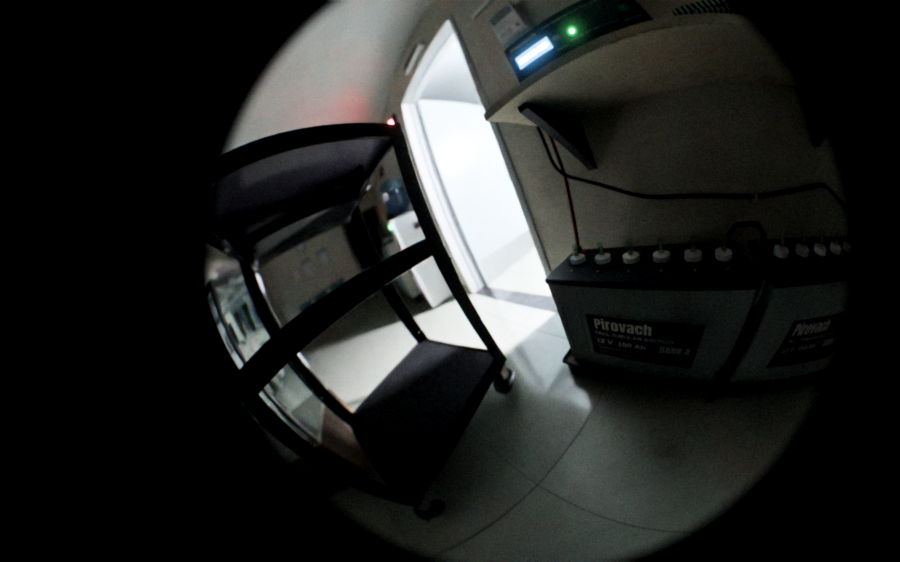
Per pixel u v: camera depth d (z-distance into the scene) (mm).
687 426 243
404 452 243
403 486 126
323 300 187
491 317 1237
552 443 380
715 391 233
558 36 167
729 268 220
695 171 357
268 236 149
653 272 332
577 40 161
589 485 208
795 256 100
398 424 345
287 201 221
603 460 274
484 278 1786
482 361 605
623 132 439
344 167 362
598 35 138
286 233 234
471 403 435
